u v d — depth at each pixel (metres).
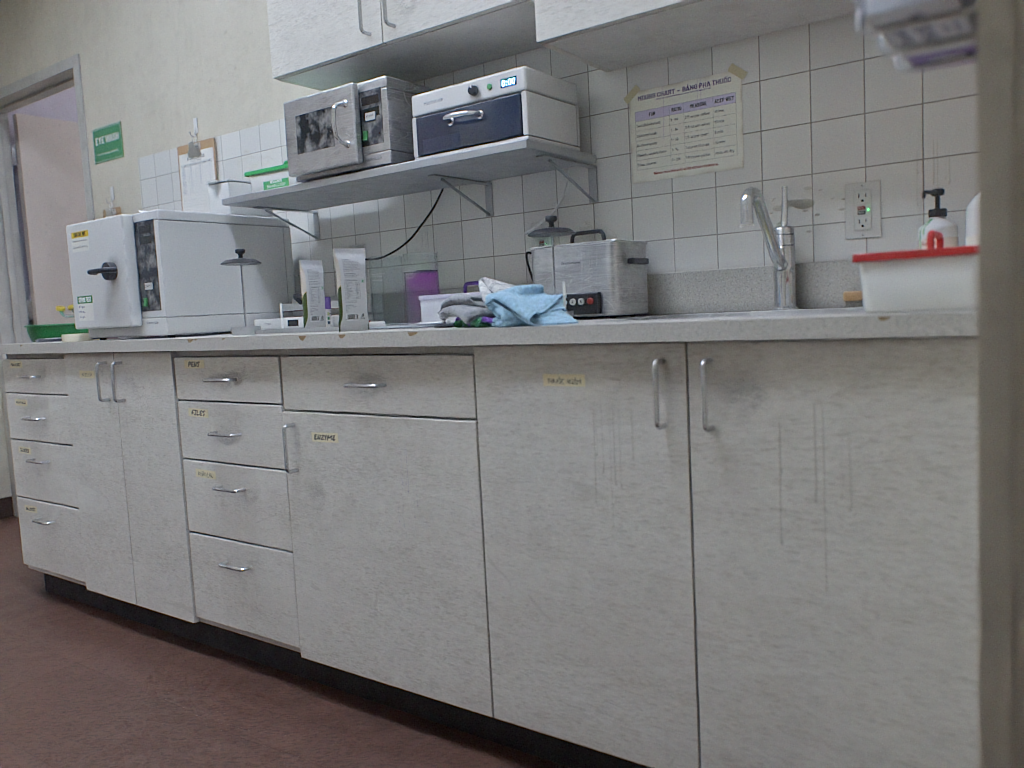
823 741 1.281
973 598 1.137
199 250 2.384
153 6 3.080
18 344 2.695
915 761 1.204
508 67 2.180
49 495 2.736
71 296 4.327
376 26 2.026
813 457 1.246
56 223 4.262
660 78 1.934
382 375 1.771
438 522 1.712
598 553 1.489
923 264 1.164
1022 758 0.671
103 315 2.420
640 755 1.480
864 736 1.243
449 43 2.043
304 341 1.865
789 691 1.305
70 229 2.482
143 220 2.319
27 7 3.628
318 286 2.179
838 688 1.259
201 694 2.077
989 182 0.642
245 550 2.125
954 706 1.166
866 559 1.216
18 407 2.805
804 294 1.775
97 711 2.014
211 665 2.249
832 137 1.724
